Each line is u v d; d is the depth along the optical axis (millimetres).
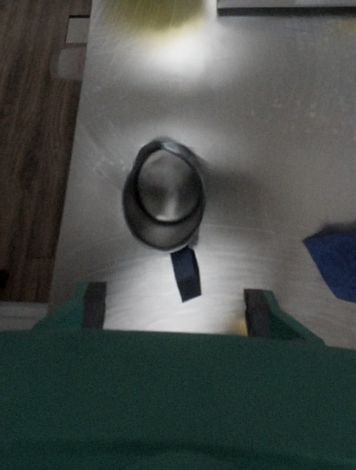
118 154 413
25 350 125
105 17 491
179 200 388
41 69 1281
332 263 352
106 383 113
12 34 1350
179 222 376
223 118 422
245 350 127
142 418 104
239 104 428
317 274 359
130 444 99
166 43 468
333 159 398
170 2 495
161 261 369
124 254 373
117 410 106
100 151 415
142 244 285
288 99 428
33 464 97
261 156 403
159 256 371
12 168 1147
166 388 112
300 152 403
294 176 393
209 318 350
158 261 369
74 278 369
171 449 99
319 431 104
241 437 101
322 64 444
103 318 172
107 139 420
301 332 149
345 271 346
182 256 292
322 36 460
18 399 109
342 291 343
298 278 358
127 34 478
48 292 1011
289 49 455
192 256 347
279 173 395
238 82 440
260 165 399
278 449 99
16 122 1207
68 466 96
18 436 100
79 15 1374
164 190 393
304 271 360
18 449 99
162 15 487
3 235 1073
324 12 474
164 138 417
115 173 405
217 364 121
